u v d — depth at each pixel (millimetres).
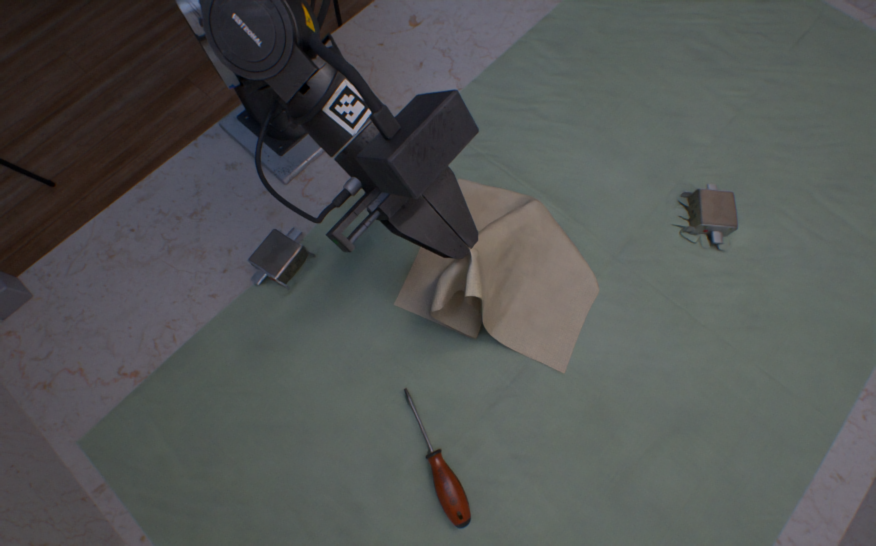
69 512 408
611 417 468
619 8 654
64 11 1746
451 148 272
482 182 559
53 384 479
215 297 511
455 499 419
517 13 652
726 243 528
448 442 459
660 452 457
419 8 654
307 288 508
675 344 494
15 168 1385
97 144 1548
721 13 651
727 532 434
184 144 1549
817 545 431
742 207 549
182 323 501
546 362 486
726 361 488
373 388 478
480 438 461
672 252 529
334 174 564
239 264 524
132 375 482
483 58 624
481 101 600
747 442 461
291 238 502
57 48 1686
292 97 298
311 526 435
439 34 638
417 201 348
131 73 1648
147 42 1696
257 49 278
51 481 421
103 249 530
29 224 1449
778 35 638
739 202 551
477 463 454
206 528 434
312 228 538
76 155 1534
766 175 563
